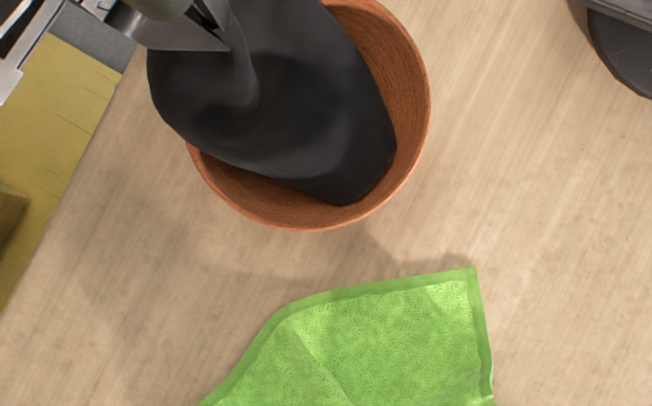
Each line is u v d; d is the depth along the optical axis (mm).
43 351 526
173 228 529
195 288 528
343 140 484
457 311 525
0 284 1461
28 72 1475
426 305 525
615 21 526
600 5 468
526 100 533
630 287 529
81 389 525
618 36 526
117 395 525
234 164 477
